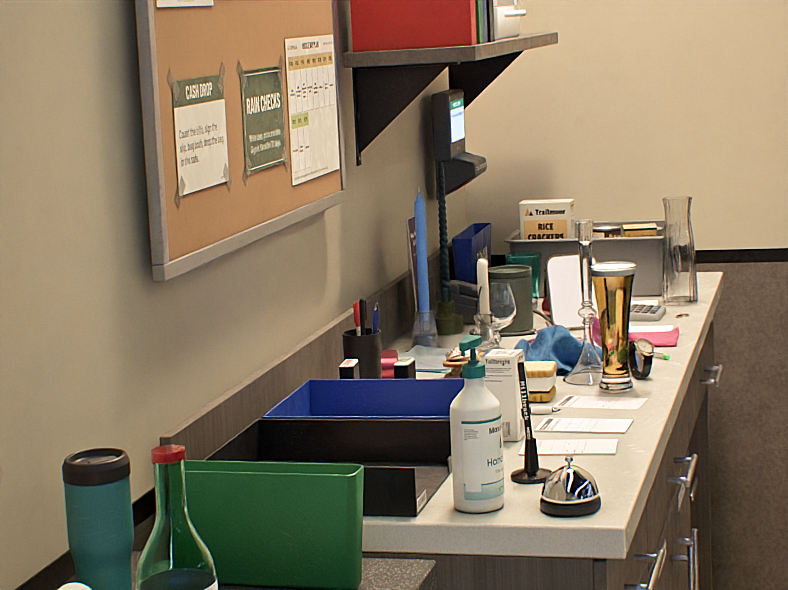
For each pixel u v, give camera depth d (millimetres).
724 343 4184
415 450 2483
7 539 1920
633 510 2221
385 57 3159
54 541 2035
